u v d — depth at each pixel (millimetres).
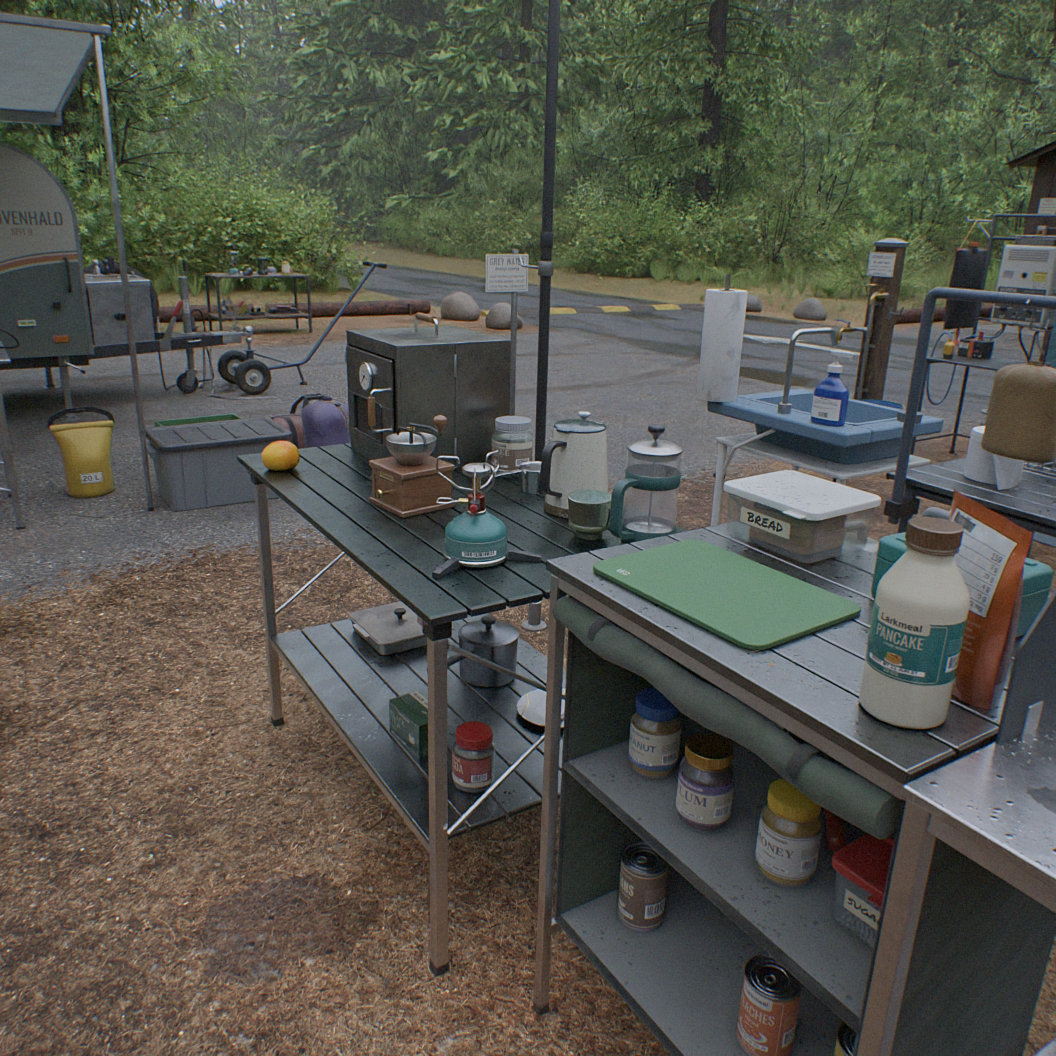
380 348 1970
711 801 1173
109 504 4024
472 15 31379
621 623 1135
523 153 23168
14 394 6291
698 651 1006
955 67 23949
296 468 2035
